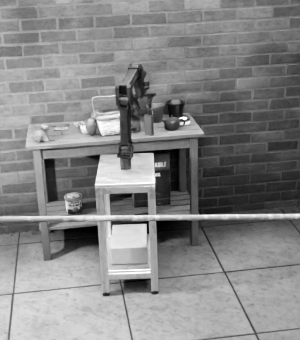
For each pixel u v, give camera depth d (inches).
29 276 146.89
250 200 175.47
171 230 166.62
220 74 161.72
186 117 153.73
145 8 153.48
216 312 130.48
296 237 160.32
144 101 161.46
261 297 135.23
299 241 158.25
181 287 140.00
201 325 126.42
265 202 176.40
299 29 160.47
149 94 142.00
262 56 161.58
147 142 146.96
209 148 168.40
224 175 171.83
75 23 152.40
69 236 165.30
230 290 138.15
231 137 168.12
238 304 132.95
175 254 154.29
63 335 124.97
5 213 167.01
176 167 169.01
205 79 161.61
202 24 156.65
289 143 171.10
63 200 167.93
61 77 156.57
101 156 144.39
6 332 126.53
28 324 128.93
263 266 147.39
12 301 137.25
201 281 142.07
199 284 140.91
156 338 122.95
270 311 130.23
